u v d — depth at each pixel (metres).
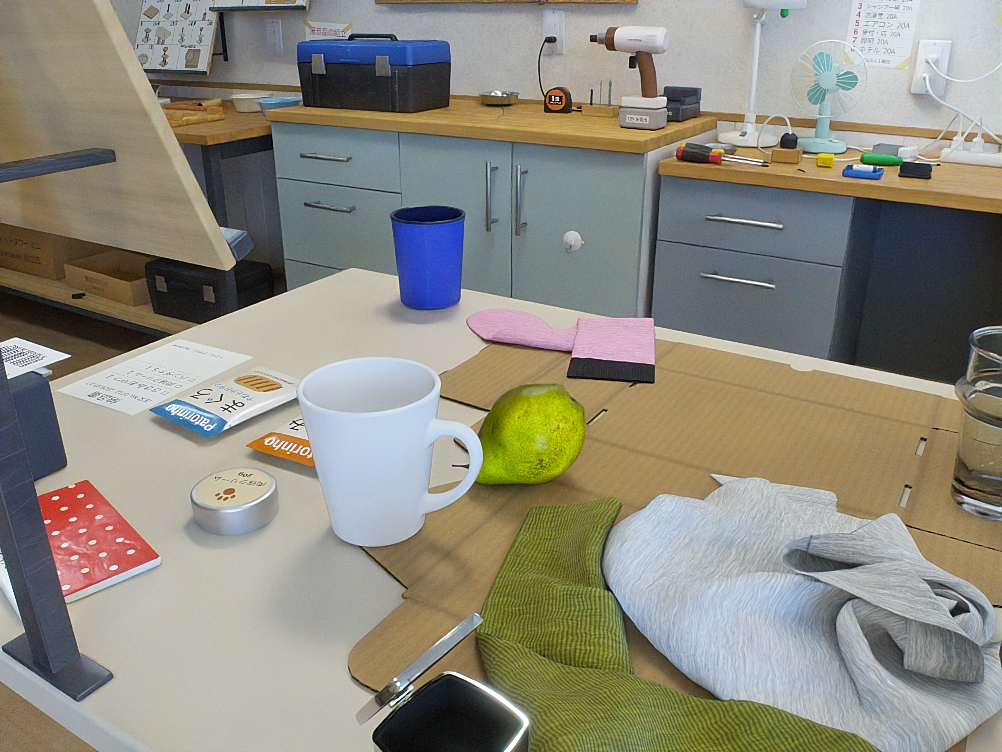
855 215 1.773
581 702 0.389
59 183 0.458
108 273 3.289
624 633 0.460
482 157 2.083
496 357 0.836
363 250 2.391
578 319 0.921
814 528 0.554
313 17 2.821
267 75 3.015
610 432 0.691
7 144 0.458
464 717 0.407
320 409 0.499
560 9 2.365
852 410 0.728
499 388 0.770
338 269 2.471
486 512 0.583
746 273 1.886
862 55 2.008
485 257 2.181
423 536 0.557
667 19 2.222
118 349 3.009
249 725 0.413
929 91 1.876
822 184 1.722
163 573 0.524
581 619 0.458
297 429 0.673
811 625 0.464
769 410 0.728
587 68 2.385
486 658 0.436
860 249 1.933
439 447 0.674
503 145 2.041
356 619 0.486
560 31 2.382
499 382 0.782
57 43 0.372
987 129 1.924
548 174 2.004
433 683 0.401
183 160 0.394
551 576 0.509
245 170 3.234
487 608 0.485
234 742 0.403
